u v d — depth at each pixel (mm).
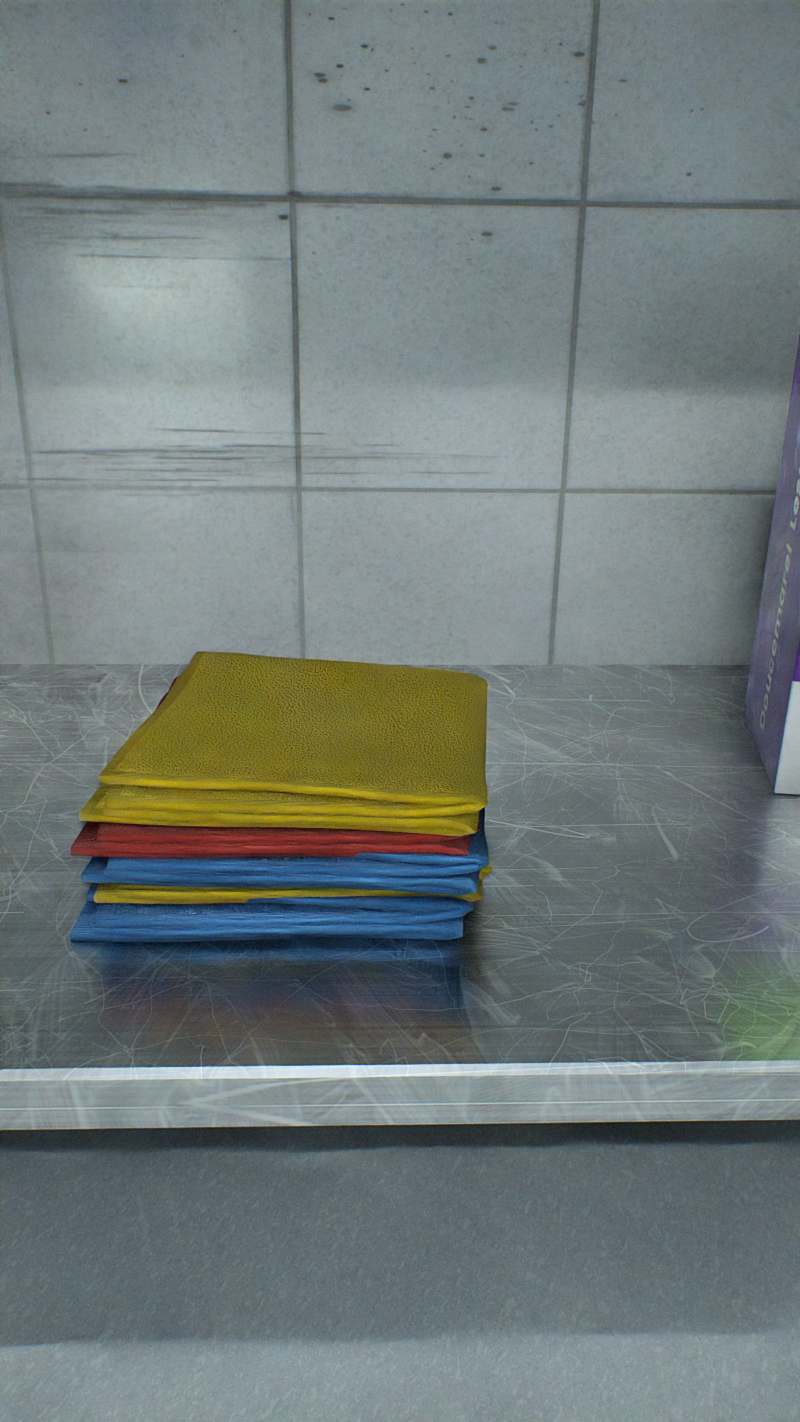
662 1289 579
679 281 806
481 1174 646
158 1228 609
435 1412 518
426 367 824
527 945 510
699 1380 534
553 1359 543
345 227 784
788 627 636
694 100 760
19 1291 572
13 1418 512
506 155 769
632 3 736
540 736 714
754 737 708
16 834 594
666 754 693
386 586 890
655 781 660
